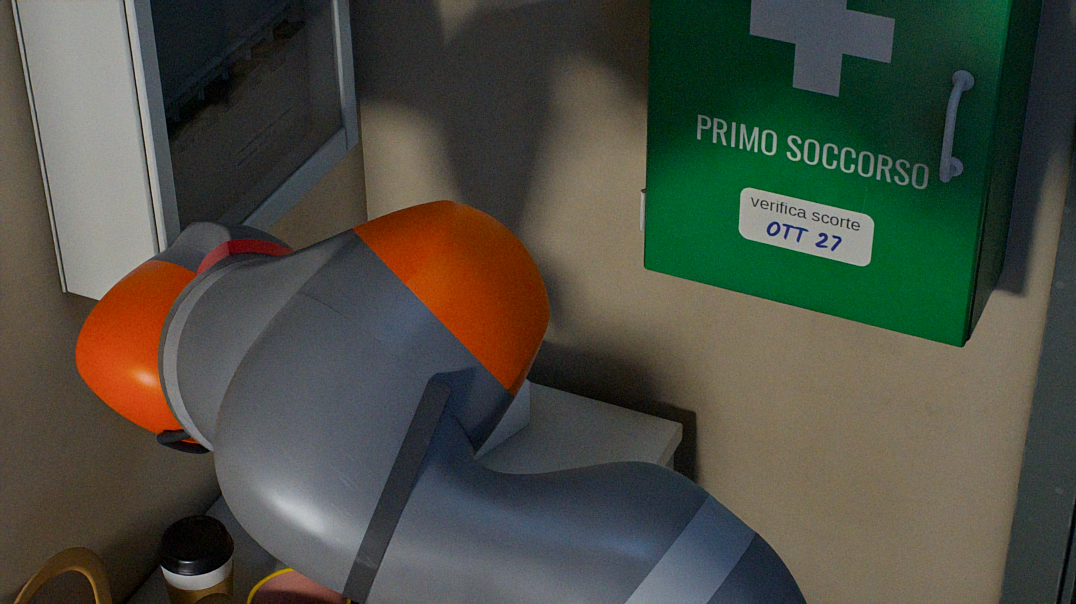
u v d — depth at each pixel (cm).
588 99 196.1
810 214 175.7
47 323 165.9
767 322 201.8
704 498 112.6
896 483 206.1
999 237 180.0
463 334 110.9
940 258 172.7
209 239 148.8
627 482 111.5
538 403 211.1
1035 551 201.9
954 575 209.5
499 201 207.5
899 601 214.5
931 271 173.8
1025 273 186.6
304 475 108.4
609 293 208.1
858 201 173.0
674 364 209.7
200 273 136.7
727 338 205.0
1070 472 195.0
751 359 205.2
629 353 211.4
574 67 194.8
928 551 209.2
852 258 176.4
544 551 108.3
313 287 113.0
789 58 168.2
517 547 108.4
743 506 216.4
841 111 168.9
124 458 182.0
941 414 199.1
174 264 148.0
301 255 124.6
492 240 114.2
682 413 212.8
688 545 109.2
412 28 200.2
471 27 197.2
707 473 215.9
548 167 202.6
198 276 135.5
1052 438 193.8
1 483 165.2
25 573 171.6
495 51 197.6
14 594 170.8
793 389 205.0
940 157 167.4
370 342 109.4
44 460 170.2
